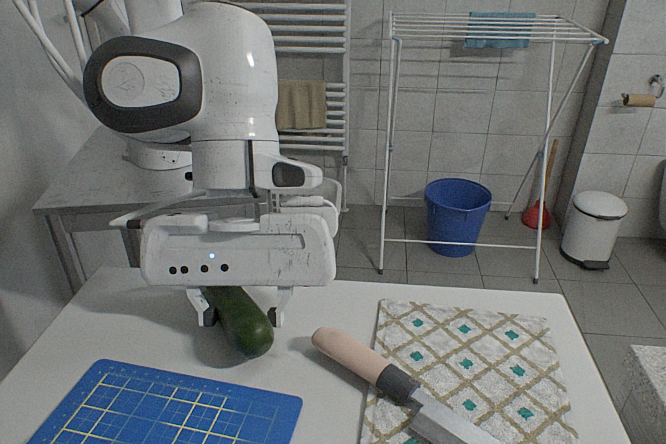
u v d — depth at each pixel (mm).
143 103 437
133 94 436
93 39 1484
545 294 594
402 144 2310
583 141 2089
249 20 456
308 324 549
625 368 514
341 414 448
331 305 576
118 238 1715
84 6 789
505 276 1998
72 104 1422
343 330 541
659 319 1781
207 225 492
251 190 457
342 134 2233
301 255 490
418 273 2012
